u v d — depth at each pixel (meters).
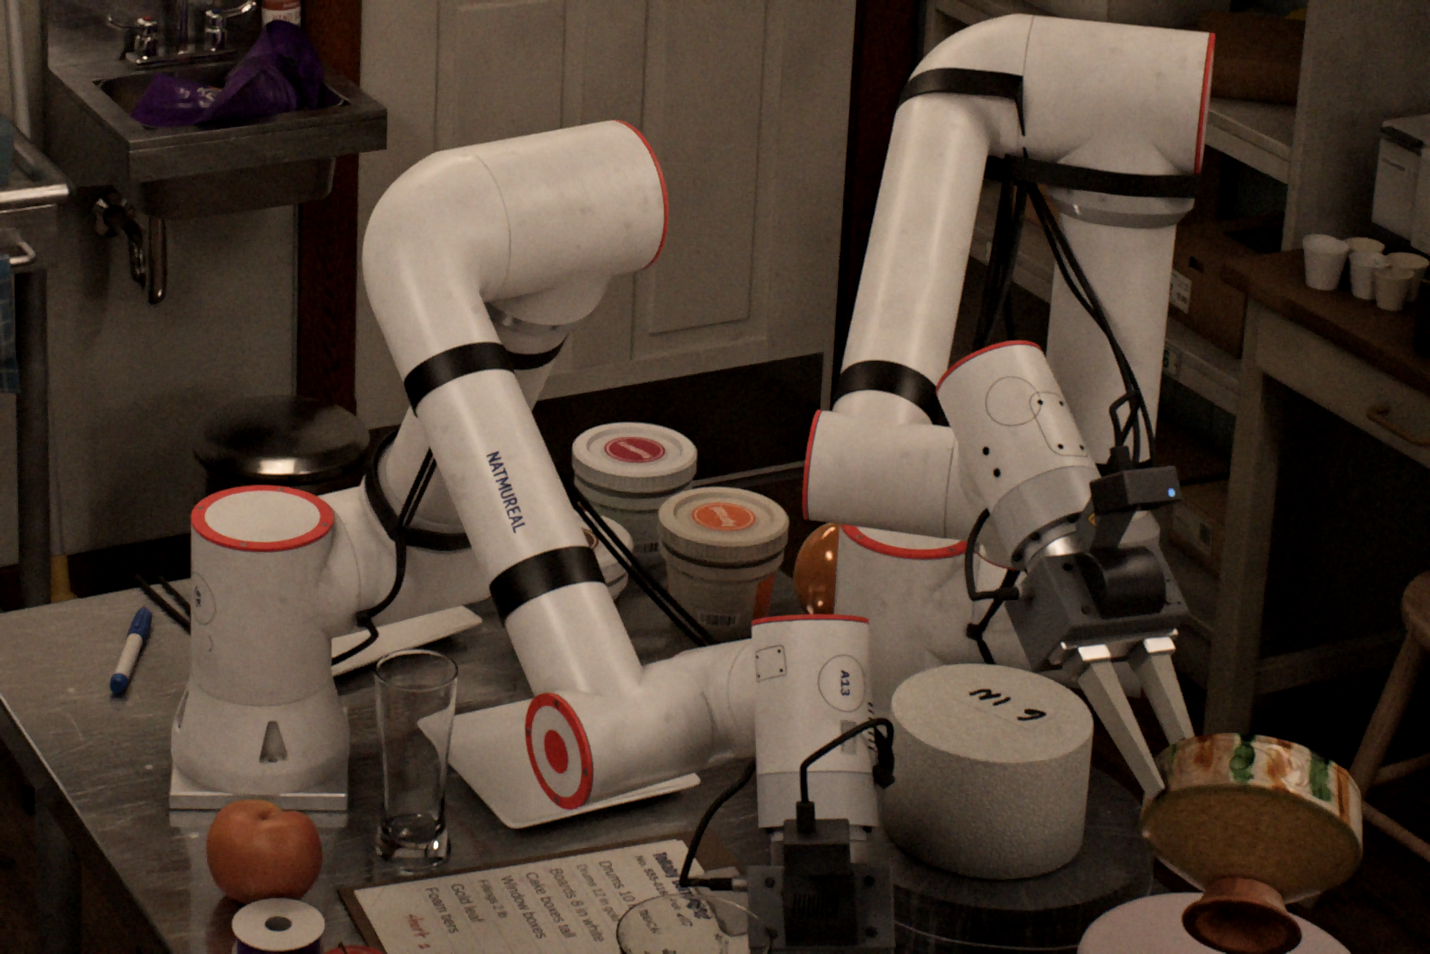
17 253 4.085
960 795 2.462
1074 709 2.523
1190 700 4.752
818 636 2.199
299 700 2.691
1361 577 4.684
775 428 5.405
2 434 4.808
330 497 2.735
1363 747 4.159
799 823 2.111
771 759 2.193
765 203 5.284
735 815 2.703
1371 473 4.634
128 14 4.671
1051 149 2.596
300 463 4.537
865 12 5.228
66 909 3.009
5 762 4.517
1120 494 2.138
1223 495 4.915
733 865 2.625
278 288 4.933
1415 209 4.256
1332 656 4.518
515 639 2.286
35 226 4.085
